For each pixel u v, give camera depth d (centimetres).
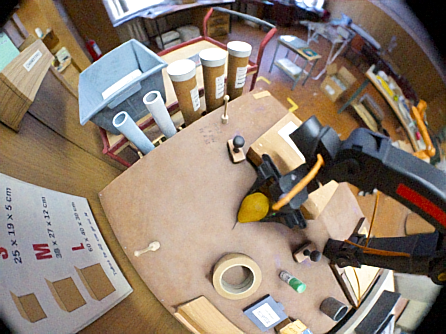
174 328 23.8
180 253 33.3
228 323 25.7
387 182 8.8
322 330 20.9
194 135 42.3
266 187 37.3
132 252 33.2
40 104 21.7
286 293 28.5
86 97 38.6
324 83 139.3
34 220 11.7
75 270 14.8
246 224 35.0
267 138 35.3
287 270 30.7
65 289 10.0
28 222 10.1
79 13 59.9
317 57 101.2
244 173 38.7
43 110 23.2
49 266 10.0
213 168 39.3
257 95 46.3
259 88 47.5
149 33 174.8
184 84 32.3
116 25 120.8
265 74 157.0
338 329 18.6
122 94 34.4
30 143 16.3
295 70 133.1
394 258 7.9
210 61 30.6
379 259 11.4
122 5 92.3
